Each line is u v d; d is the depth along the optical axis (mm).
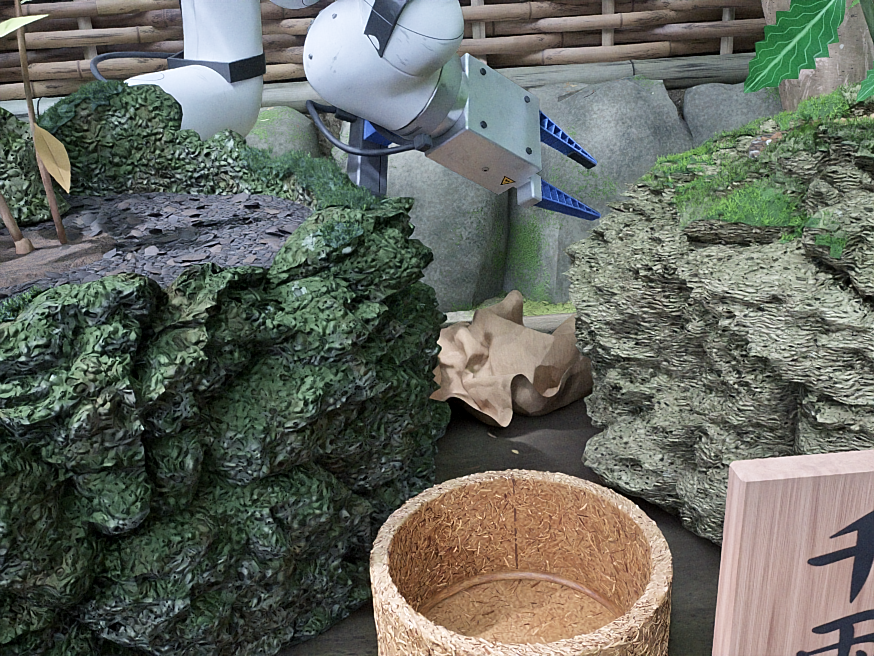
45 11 1614
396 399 459
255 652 461
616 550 485
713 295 479
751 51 1788
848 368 453
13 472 346
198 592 410
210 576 405
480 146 685
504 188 738
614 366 589
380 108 642
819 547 296
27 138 539
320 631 490
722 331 502
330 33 610
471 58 695
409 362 476
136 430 359
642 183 603
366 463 468
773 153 497
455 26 595
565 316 935
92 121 586
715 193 520
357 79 615
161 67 1687
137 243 484
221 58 794
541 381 738
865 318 444
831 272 464
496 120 692
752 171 500
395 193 1628
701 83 1734
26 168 535
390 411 464
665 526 585
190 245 477
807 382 460
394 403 458
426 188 1616
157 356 369
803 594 303
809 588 302
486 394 719
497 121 693
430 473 544
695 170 577
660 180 603
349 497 467
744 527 290
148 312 365
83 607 390
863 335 443
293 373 412
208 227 503
